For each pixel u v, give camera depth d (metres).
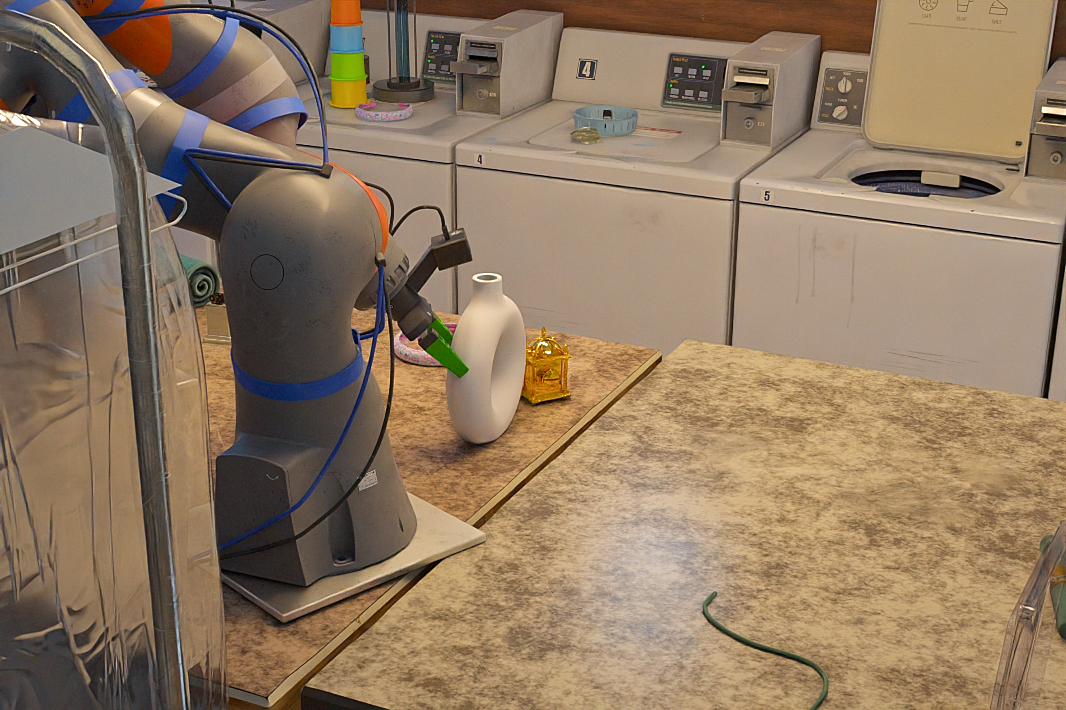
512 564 1.879
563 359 2.334
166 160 1.746
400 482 1.914
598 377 2.435
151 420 1.105
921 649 1.711
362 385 1.776
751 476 2.107
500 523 1.976
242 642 1.719
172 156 1.745
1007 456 2.172
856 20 3.910
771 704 1.612
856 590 1.829
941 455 2.173
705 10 4.064
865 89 3.866
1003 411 2.317
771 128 3.689
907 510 2.018
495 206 3.749
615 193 3.607
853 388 2.393
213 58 1.927
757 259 3.513
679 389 2.383
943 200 3.329
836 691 1.635
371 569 1.842
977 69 3.708
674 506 2.023
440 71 4.318
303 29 4.363
